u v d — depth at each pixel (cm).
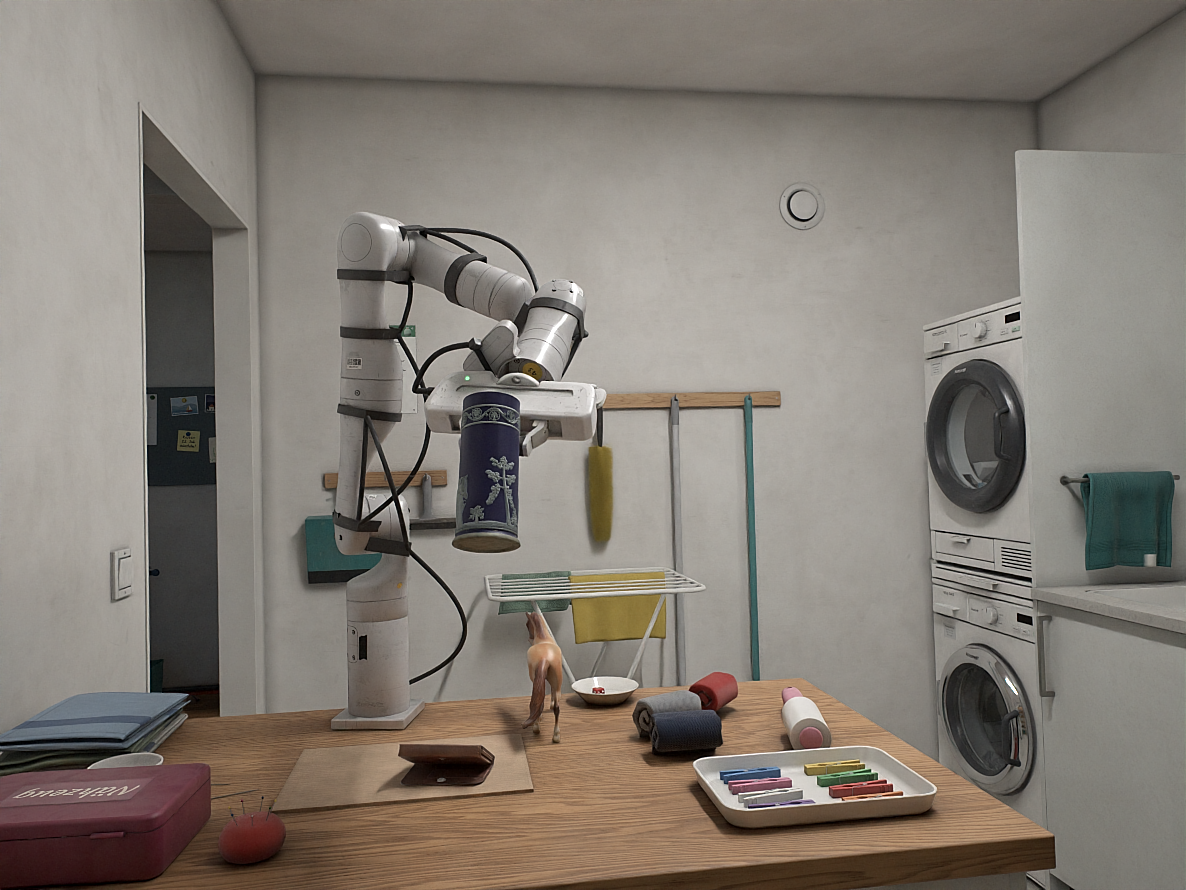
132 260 172.5
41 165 135.6
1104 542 236.4
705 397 301.6
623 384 299.1
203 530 504.6
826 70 292.5
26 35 131.9
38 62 135.5
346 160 287.6
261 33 257.9
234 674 263.4
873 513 311.1
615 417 298.3
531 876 79.8
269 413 281.5
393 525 128.7
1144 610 203.0
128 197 171.2
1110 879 216.3
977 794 96.3
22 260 128.9
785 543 305.9
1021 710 251.6
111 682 157.6
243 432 265.9
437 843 87.3
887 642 310.4
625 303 300.0
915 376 315.1
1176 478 242.6
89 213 152.8
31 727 112.9
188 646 501.5
